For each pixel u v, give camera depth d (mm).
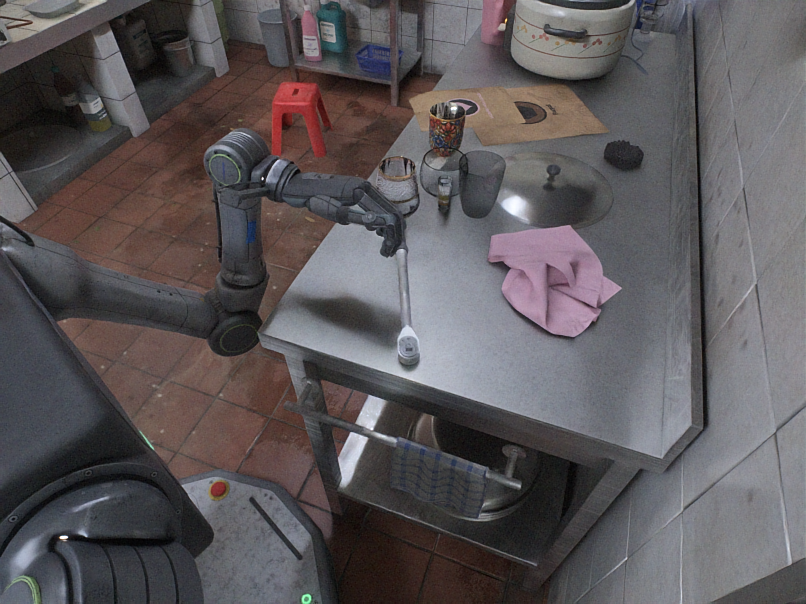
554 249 877
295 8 3184
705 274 756
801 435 410
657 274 868
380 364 738
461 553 1315
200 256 2048
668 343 753
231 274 858
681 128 1093
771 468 440
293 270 2004
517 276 824
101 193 2320
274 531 1098
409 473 815
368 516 1375
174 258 2038
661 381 723
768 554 409
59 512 343
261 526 1105
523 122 1198
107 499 357
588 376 728
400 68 2901
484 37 1503
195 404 1597
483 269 871
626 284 851
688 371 635
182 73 2969
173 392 1625
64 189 2339
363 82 3088
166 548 373
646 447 656
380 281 849
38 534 332
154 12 2943
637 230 945
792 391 440
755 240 609
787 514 399
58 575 308
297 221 2202
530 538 1150
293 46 2864
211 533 564
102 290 727
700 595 500
